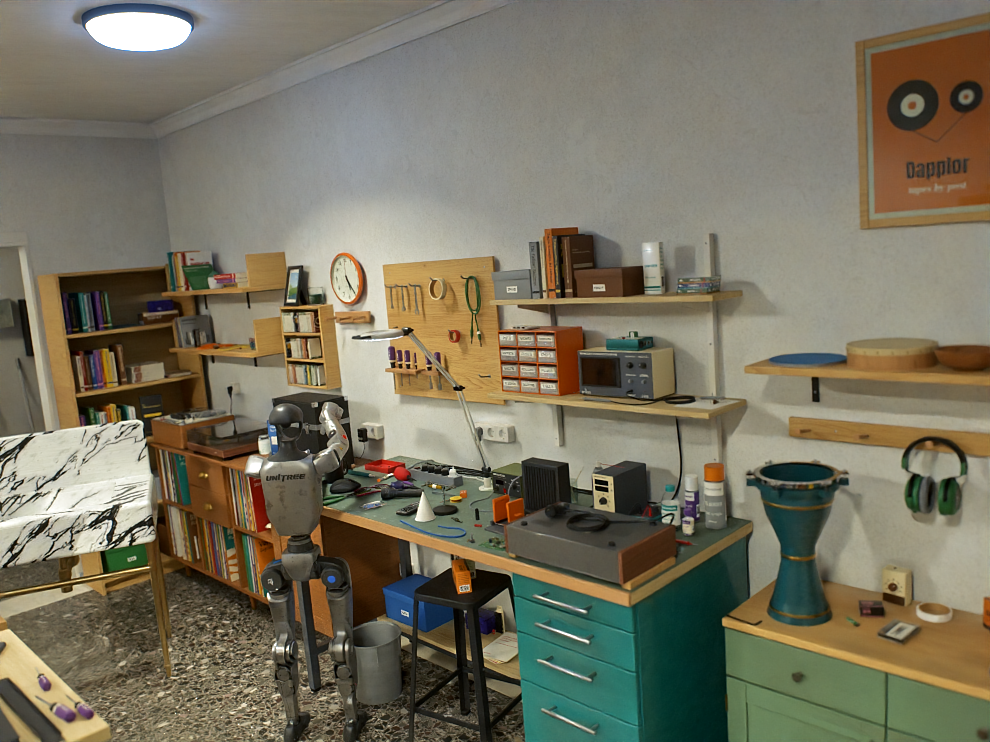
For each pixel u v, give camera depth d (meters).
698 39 2.496
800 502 2.123
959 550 2.190
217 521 4.395
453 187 3.356
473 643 2.751
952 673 1.886
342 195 3.898
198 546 4.803
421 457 3.781
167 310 5.085
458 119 3.275
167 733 3.249
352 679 3.098
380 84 3.579
